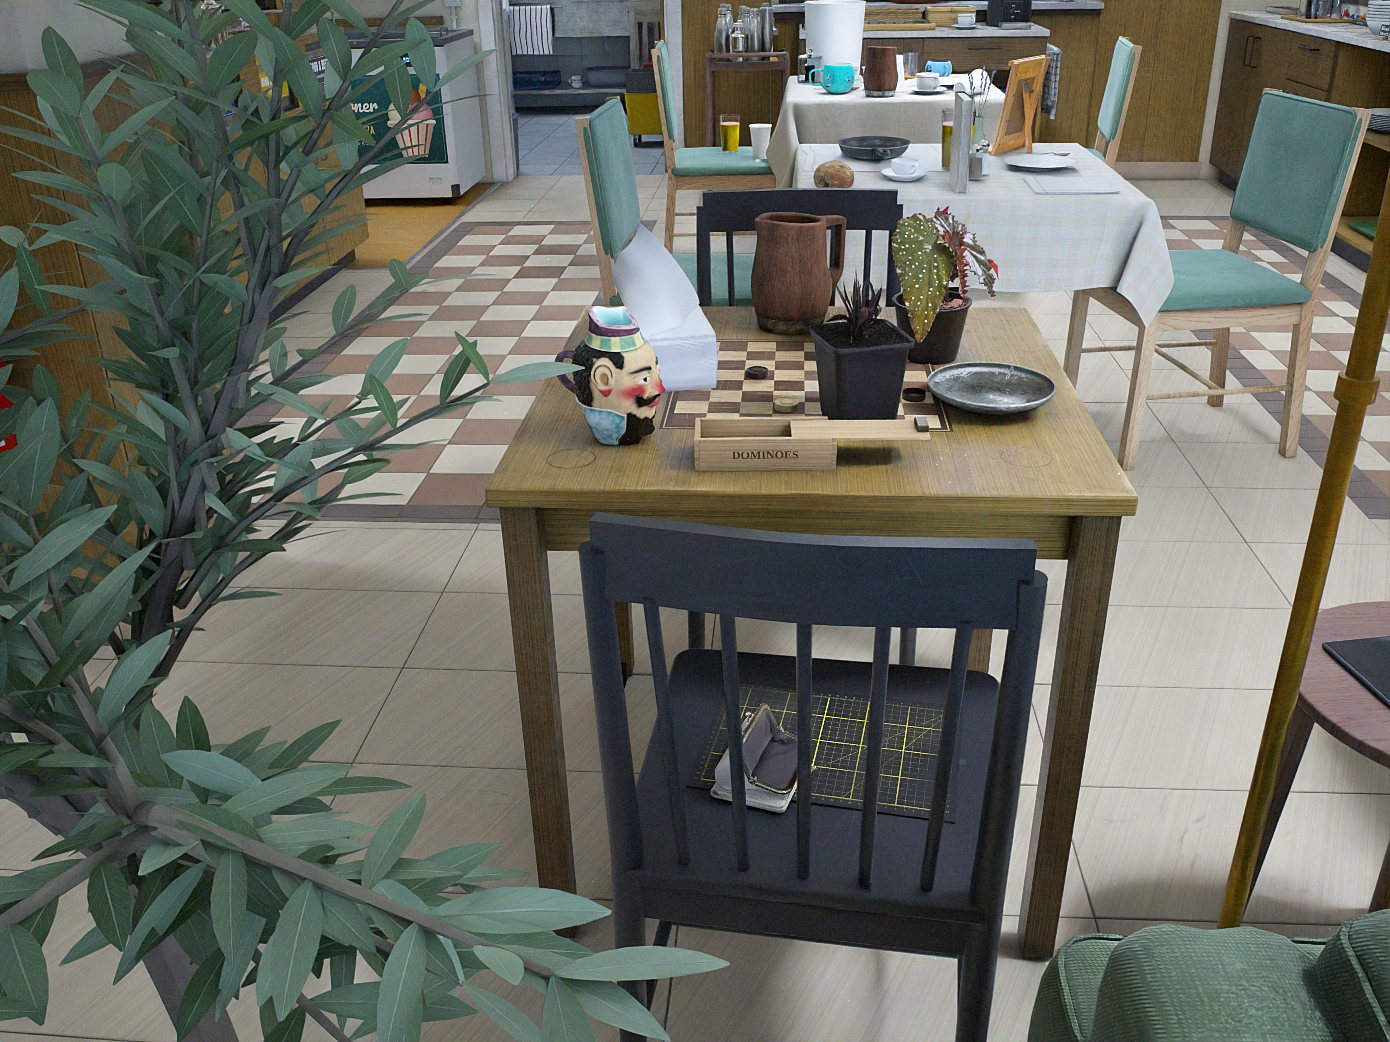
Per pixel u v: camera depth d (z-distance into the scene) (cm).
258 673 242.6
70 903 184.9
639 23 961.0
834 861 125.4
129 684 41.4
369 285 509.3
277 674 242.2
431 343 435.0
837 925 124.2
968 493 138.5
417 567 281.8
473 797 206.4
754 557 99.9
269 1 638.6
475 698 233.2
